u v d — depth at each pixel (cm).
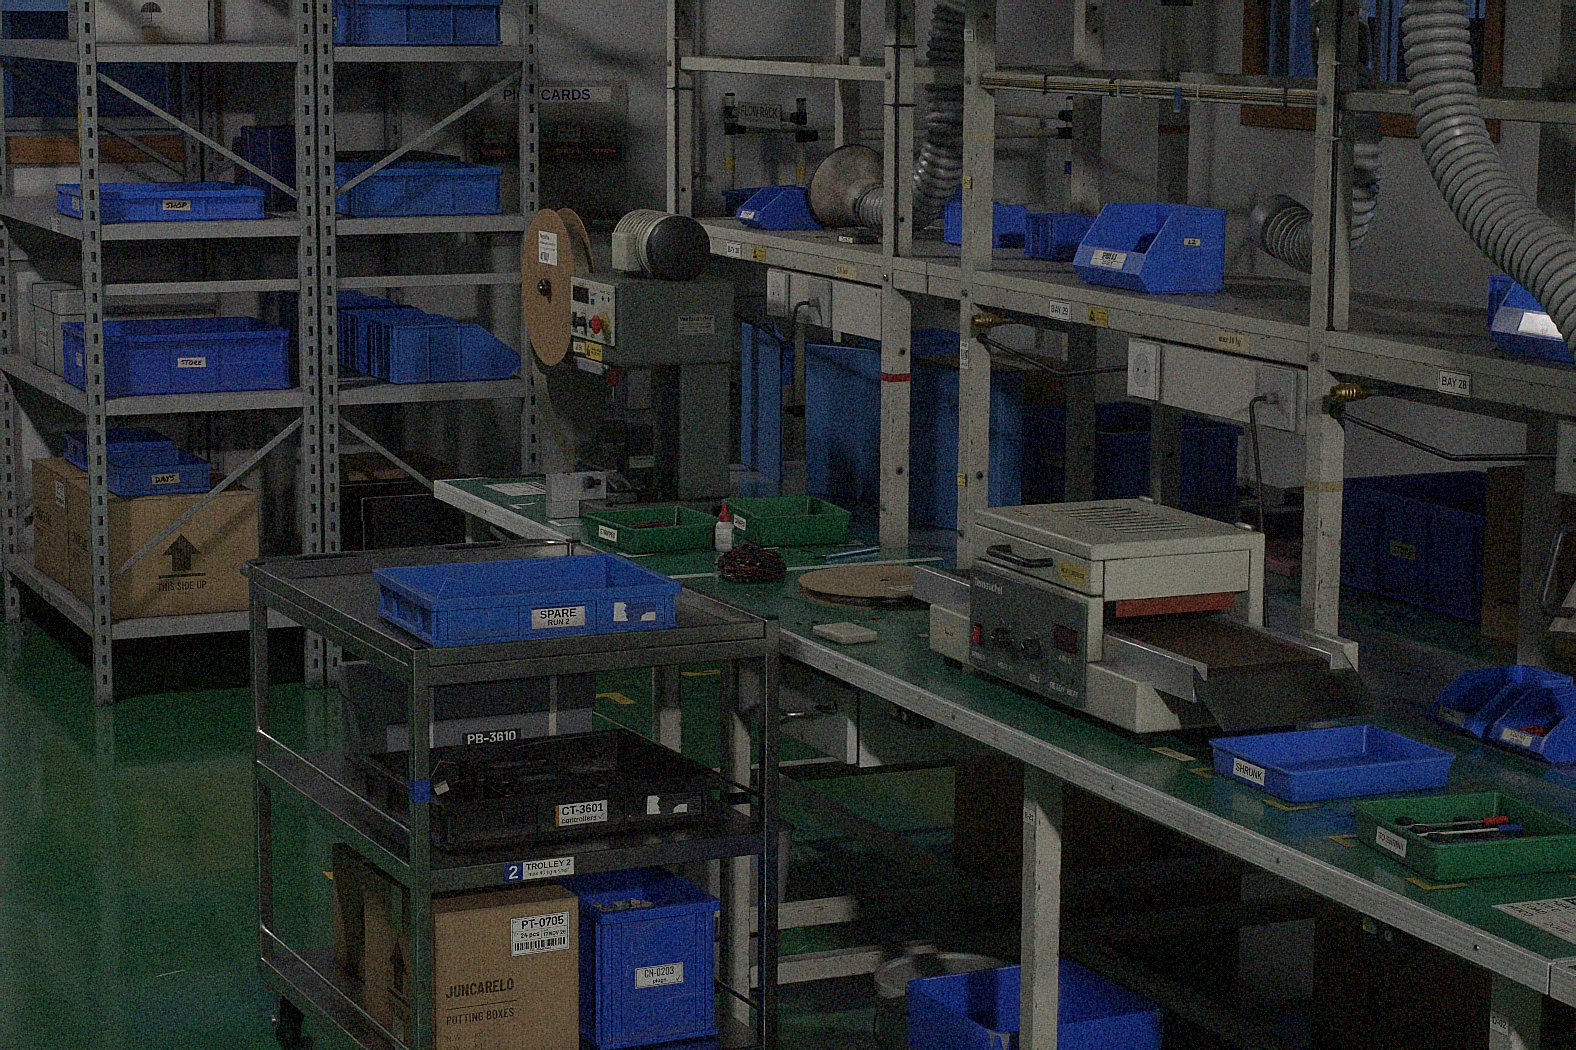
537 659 482.2
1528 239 387.7
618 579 521.9
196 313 874.3
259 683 545.2
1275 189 1036.8
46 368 876.8
